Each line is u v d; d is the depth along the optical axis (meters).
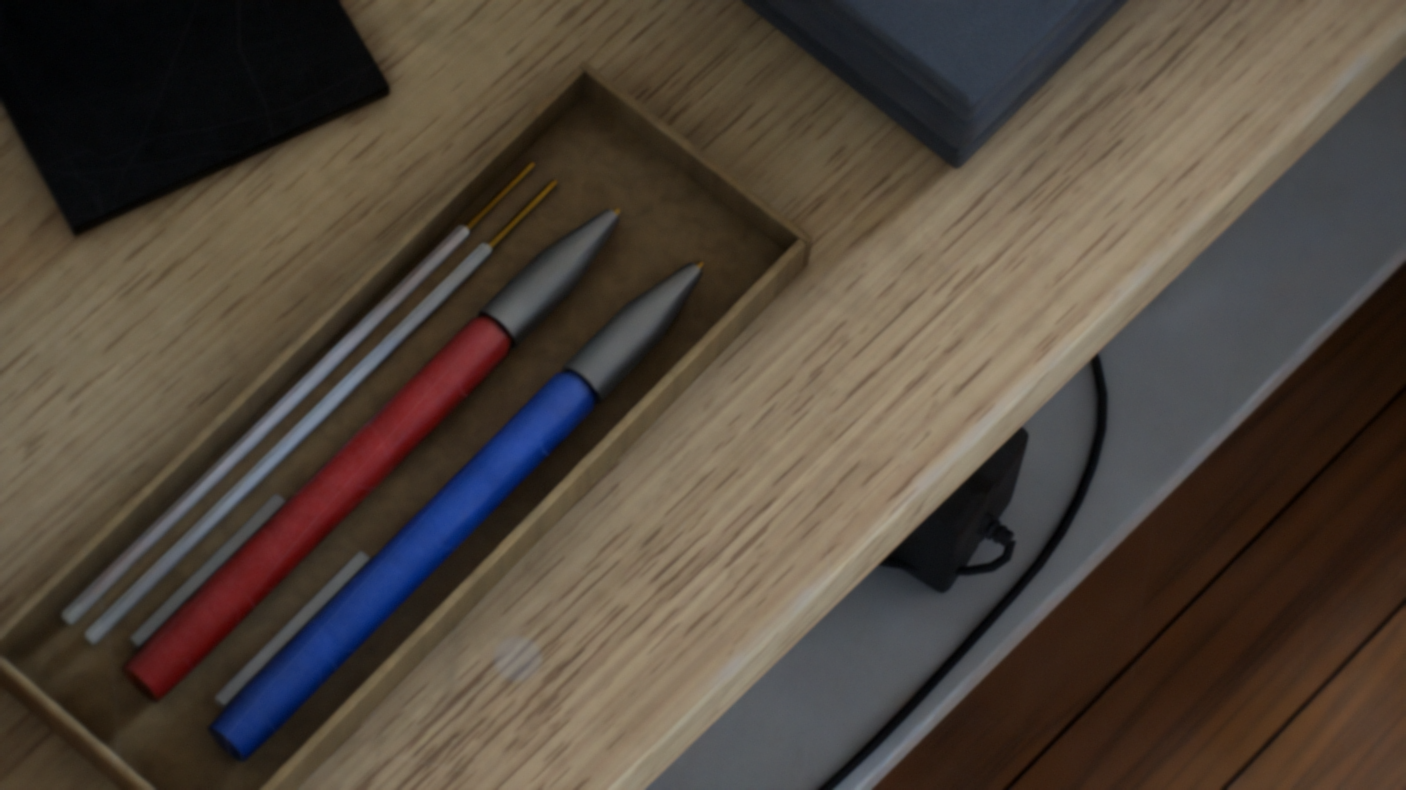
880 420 0.795
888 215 0.814
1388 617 1.609
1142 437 1.392
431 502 0.772
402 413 0.778
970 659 1.355
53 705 0.750
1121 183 0.819
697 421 0.793
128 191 0.804
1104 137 0.824
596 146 0.815
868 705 1.346
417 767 0.760
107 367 0.792
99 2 0.822
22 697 0.757
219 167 0.809
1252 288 1.418
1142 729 1.582
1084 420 1.394
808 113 0.823
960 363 0.801
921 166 0.819
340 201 0.810
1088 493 1.382
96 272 0.801
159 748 0.758
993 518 1.345
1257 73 0.832
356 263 0.804
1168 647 1.597
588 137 0.816
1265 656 1.597
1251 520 1.622
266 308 0.799
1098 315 0.807
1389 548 1.619
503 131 0.818
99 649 0.766
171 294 0.800
